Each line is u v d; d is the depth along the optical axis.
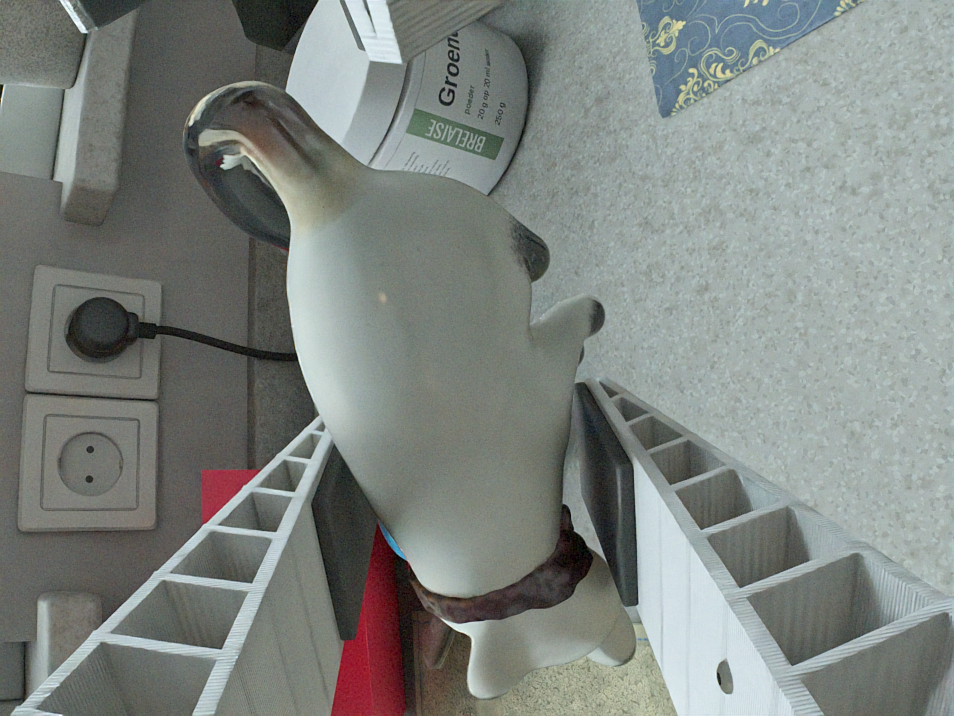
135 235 0.491
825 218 0.225
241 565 0.075
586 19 0.324
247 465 0.505
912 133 0.203
